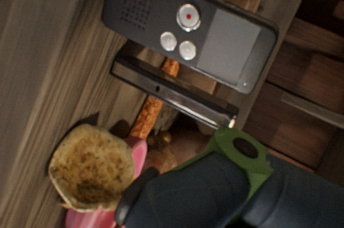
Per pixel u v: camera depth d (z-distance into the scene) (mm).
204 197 53
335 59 750
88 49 201
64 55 178
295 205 67
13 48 176
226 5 174
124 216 52
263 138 841
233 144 69
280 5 704
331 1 787
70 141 220
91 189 229
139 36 194
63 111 205
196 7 175
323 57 788
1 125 180
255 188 67
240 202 63
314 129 814
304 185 69
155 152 461
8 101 178
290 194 67
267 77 829
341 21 785
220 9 171
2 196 183
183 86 239
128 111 344
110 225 368
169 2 180
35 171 203
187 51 187
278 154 834
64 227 304
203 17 176
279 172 68
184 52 188
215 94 674
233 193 61
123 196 52
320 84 804
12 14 174
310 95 810
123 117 336
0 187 183
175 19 182
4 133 180
